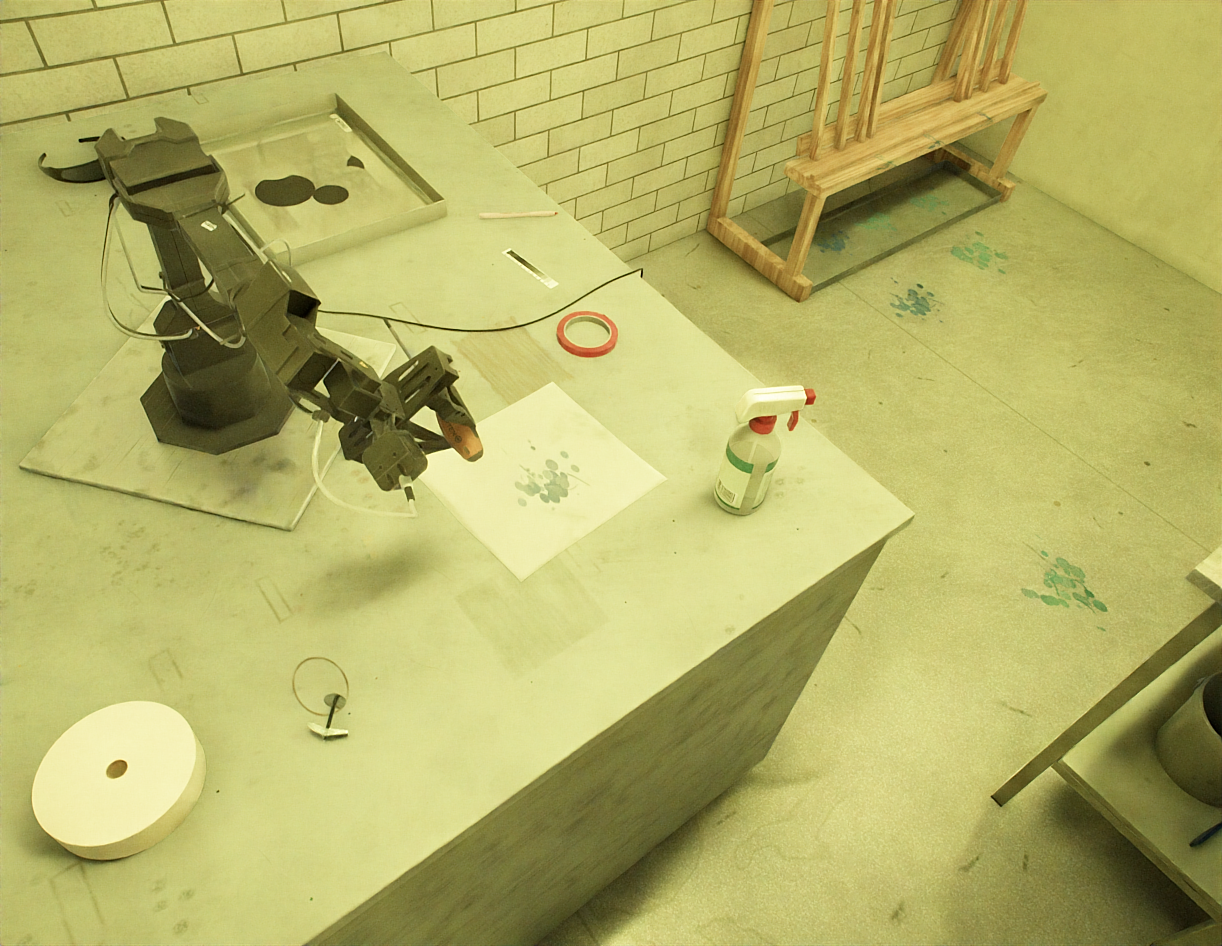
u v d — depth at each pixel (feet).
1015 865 6.399
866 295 10.442
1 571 3.683
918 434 9.055
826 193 9.368
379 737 3.366
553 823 4.014
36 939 2.881
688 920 5.970
